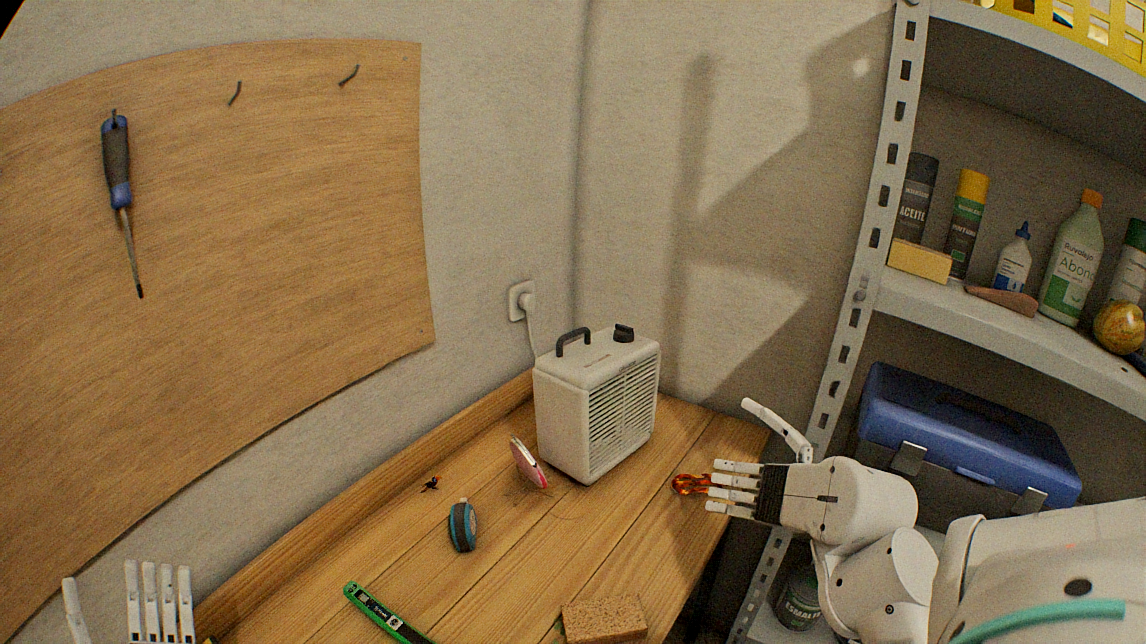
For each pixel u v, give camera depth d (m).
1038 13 0.225
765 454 1.078
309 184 0.409
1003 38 0.252
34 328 0.123
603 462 0.814
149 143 0.189
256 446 0.466
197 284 0.317
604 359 0.732
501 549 0.666
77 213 0.139
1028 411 0.720
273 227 0.388
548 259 0.966
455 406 0.853
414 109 0.498
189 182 0.258
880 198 0.688
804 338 0.895
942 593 0.159
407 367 0.707
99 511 0.231
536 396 0.749
